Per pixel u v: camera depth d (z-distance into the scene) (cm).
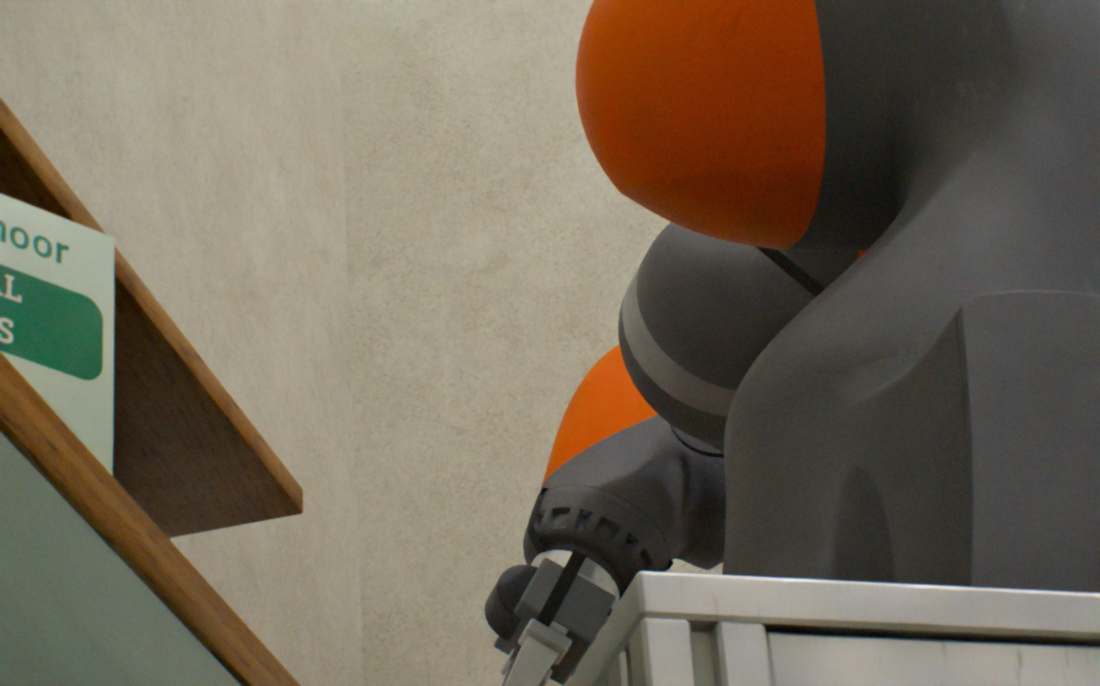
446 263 234.3
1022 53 113.0
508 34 244.9
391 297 234.0
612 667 85.2
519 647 185.2
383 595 219.8
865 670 83.7
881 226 118.4
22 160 128.3
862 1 113.9
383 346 231.7
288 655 198.5
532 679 180.5
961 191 110.1
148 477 156.4
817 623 84.1
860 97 114.0
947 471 97.5
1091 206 110.7
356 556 221.6
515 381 226.6
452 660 215.4
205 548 184.9
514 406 225.5
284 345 213.1
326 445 219.3
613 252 230.5
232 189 207.5
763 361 109.7
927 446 99.8
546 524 187.8
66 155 173.1
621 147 118.2
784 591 84.2
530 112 239.9
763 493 105.8
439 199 237.8
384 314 233.3
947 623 85.1
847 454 103.1
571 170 235.7
